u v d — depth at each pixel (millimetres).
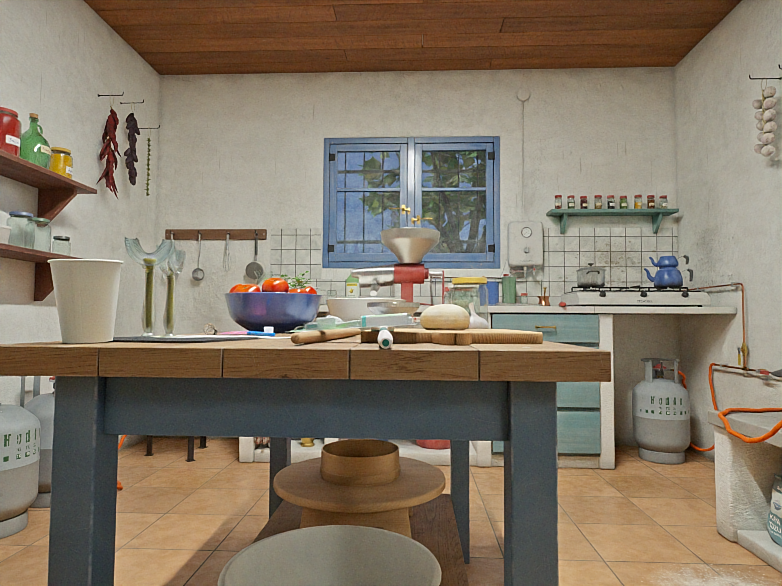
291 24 3028
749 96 2713
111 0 2812
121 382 722
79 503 697
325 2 2819
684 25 3014
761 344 2613
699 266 3185
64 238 2459
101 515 716
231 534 1947
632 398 3124
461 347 650
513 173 3524
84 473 699
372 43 3231
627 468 2862
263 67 3543
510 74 3556
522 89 3513
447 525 1508
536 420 675
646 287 3117
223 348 623
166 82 3668
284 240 3564
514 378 600
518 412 677
